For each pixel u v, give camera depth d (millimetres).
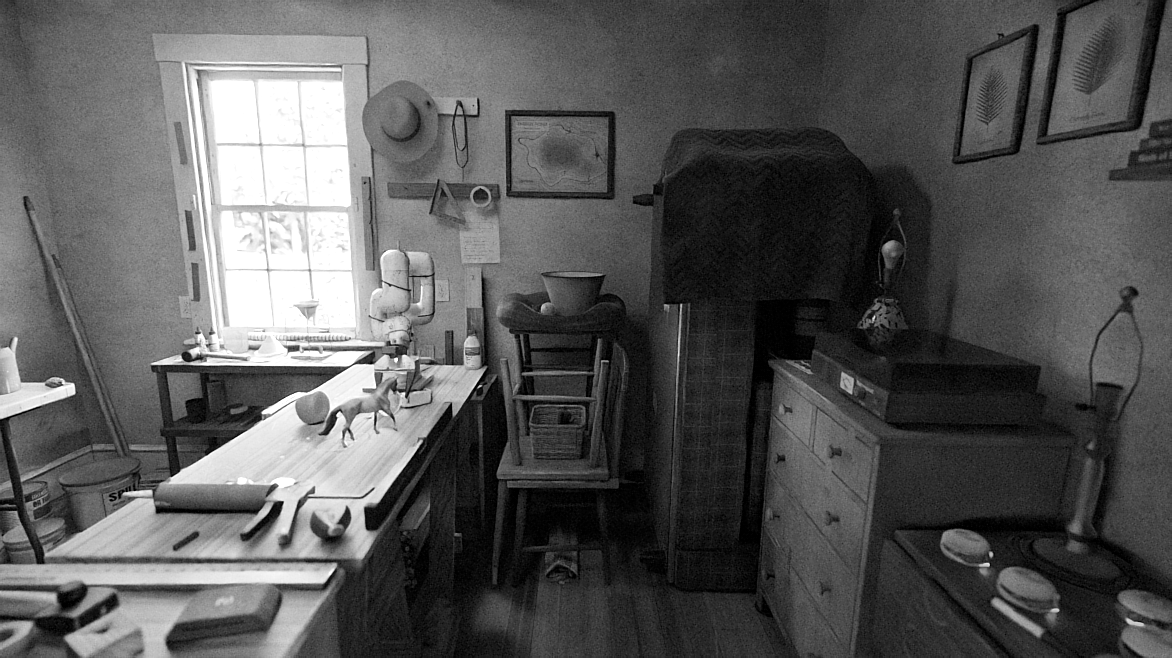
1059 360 1261
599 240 2651
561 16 2458
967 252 1563
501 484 1940
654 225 2463
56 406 2645
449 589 1878
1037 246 1324
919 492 1178
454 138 2511
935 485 1175
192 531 997
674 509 1968
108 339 2730
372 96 2518
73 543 955
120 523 1020
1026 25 1364
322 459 1307
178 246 2644
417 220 2627
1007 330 1414
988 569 997
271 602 786
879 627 1140
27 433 2507
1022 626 849
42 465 2578
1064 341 1248
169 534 986
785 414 1685
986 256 1490
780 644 1757
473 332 2113
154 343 2736
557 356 2761
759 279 1760
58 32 2458
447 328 2730
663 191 1793
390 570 1215
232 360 2468
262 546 953
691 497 1929
